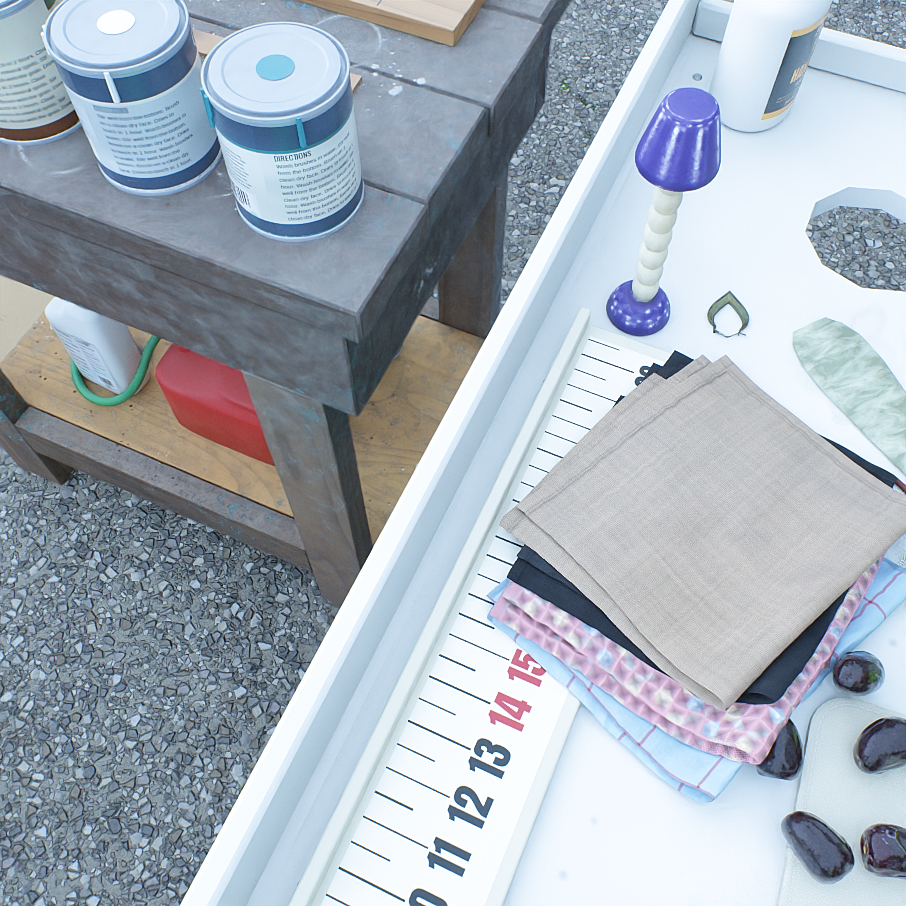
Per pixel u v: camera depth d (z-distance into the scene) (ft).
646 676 1.583
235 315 2.696
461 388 1.702
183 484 4.412
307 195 2.344
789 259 2.105
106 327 4.203
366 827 1.483
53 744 4.453
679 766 1.525
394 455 4.489
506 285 5.852
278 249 2.466
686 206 2.186
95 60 2.216
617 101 2.079
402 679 1.556
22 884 4.150
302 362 2.756
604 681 1.577
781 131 2.311
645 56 2.153
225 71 2.202
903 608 1.693
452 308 4.751
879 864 1.410
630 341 1.959
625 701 1.575
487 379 1.711
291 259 2.448
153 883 4.152
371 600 1.498
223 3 2.982
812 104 2.360
